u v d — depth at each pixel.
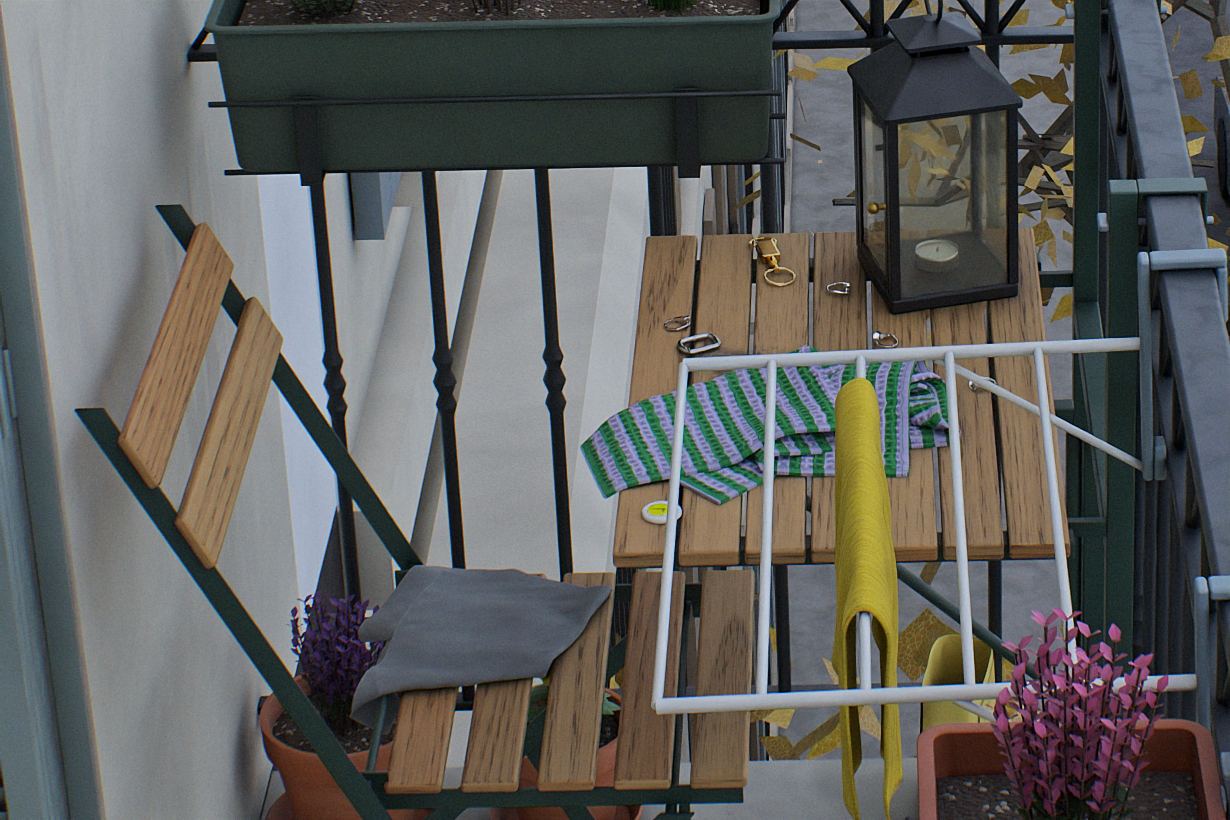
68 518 2.870
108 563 3.016
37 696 2.889
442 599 3.240
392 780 3.006
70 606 2.897
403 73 3.221
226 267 3.180
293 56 3.212
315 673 3.576
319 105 3.216
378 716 3.091
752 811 3.716
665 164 3.287
